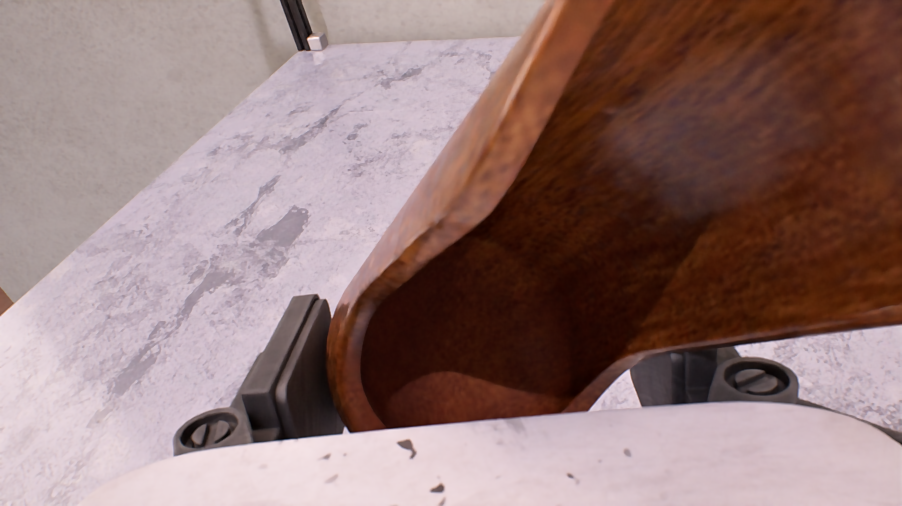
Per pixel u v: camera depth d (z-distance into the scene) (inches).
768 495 2.57
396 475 2.93
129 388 18.79
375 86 30.63
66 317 21.95
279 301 20.36
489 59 30.35
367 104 29.39
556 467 2.84
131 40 43.52
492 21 33.72
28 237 66.18
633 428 3.01
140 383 18.86
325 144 27.37
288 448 3.21
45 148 55.04
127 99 47.45
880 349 14.86
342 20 36.82
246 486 3.01
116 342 20.45
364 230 22.26
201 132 46.96
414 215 2.97
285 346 5.11
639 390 5.79
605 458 2.85
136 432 17.48
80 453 17.32
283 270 21.50
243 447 3.27
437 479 2.86
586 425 3.07
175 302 21.37
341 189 24.50
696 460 2.78
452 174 2.41
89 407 18.54
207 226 24.44
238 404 5.04
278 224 23.58
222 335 19.70
